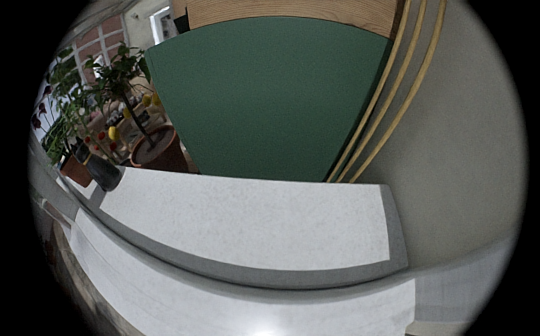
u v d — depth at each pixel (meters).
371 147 0.307
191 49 0.197
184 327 0.061
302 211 0.203
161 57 0.196
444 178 0.108
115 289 0.082
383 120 0.254
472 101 0.051
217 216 0.195
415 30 0.081
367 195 0.216
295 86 0.265
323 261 0.157
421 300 0.059
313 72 0.238
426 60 0.087
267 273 0.149
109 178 0.189
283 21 0.166
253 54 0.216
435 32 0.052
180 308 0.074
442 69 0.083
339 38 0.178
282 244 0.173
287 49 0.207
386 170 0.246
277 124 0.344
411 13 0.082
